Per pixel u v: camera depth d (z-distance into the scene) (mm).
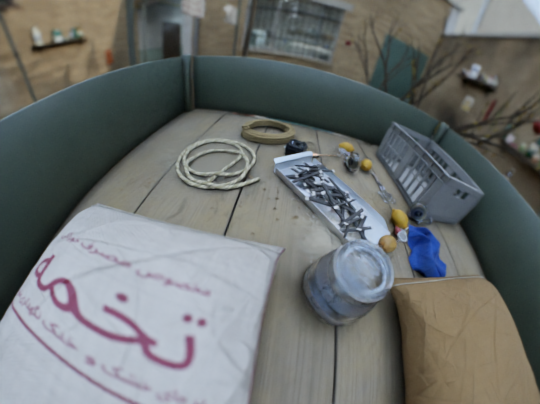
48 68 901
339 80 700
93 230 187
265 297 225
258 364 225
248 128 675
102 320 113
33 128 152
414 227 499
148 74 469
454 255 451
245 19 2236
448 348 154
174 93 681
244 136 686
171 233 235
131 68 379
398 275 376
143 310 138
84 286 127
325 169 563
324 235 426
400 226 471
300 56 2801
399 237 417
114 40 1787
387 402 177
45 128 182
